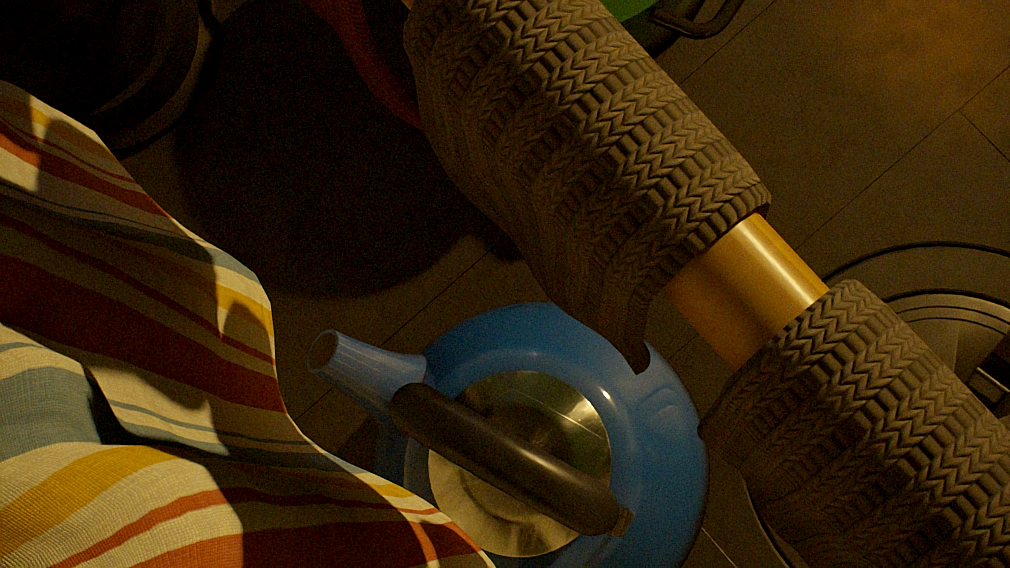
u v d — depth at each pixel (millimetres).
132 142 1010
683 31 881
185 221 1008
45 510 273
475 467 740
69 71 914
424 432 752
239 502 300
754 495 395
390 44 1007
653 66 278
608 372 852
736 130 971
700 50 981
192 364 441
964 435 256
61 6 852
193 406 431
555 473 737
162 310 413
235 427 468
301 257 995
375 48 340
